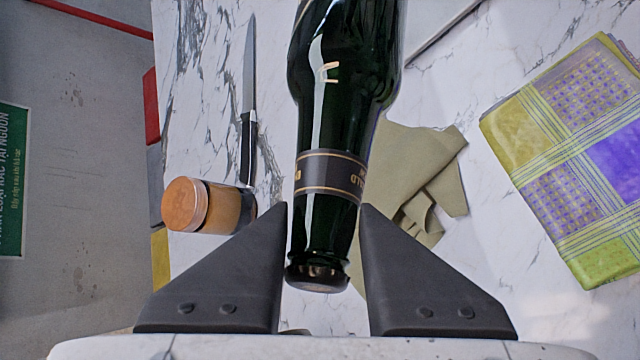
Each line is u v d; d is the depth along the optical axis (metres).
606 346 0.476
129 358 0.115
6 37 1.506
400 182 0.606
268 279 0.149
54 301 1.375
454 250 0.584
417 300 0.141
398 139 0.651
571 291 0.502
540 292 0.519
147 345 0.118
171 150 0.971
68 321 1.389
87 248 1.506
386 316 0.136
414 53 0.641
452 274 0.153
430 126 0.631
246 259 0.158
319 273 0.179
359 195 0.200
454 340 0.122
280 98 0.807
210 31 0.956
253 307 0.137
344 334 0.658
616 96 0.493
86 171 1.587
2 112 1.420
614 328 0.474
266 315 0.135
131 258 1.622
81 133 1.616
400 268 0.155
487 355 0.118
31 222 1.392
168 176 0.962
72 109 1.617
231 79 0.892
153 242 1.590
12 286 1.299
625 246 0.469
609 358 0.473
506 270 0.544
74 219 1.501
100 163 1.640
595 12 0.532
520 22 0.581
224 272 0.151
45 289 1.365
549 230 0.509
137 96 1.868
